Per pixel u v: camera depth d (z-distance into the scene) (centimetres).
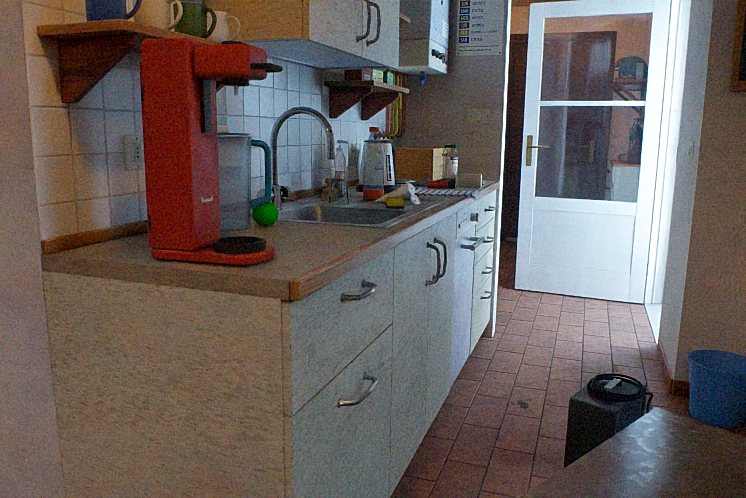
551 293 446.5
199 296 111.9
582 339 346.9
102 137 136.8
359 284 138.1
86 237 133.4
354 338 137.6
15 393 133.9
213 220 123.5
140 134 148.5
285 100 217.5
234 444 115.2
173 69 111.9
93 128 134.1
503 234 660.2
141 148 148.8
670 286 304.3
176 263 117.0
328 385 125.0
